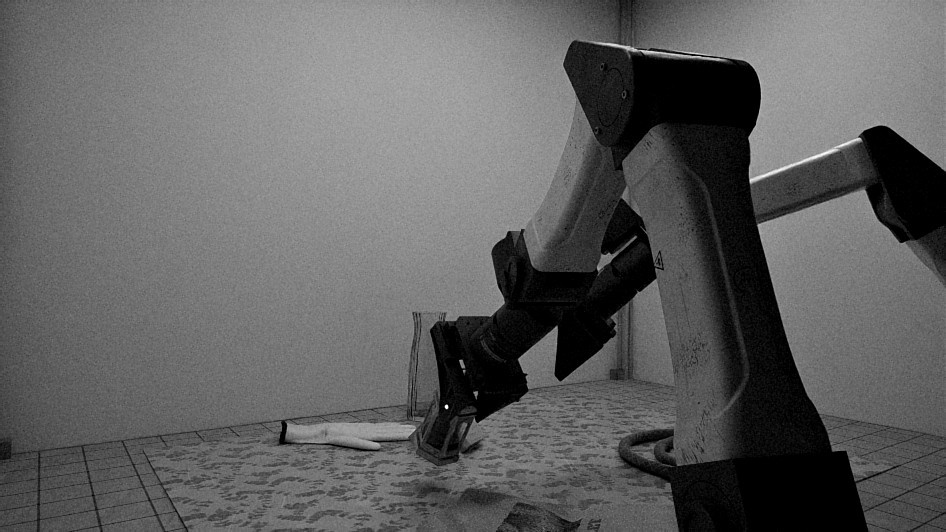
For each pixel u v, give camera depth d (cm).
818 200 73.4
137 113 104.4
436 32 137.8
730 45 146.9
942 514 74.5
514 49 150.4
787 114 135.3
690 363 35.0
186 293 108.5
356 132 126.8
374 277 129.0
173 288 107.3
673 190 36.7
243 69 114.2
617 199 52.8
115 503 75.1
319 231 122.3
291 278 119.1
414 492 79.1
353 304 126.3
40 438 96.5
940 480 87.1
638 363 167.8
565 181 53.3
